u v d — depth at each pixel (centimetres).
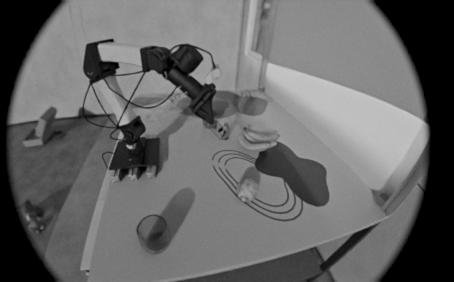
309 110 107.4
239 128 107.7
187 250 51.3
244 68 258.3
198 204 64.3
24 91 234.4
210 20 238.6
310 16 94.5
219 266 48.1
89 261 46.1
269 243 53.9
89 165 191.9
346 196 69.1
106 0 199.4
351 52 74.3
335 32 80.6
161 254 49.8
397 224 70.5
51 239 122.0
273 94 146.0
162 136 97.4
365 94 71.0
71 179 177.0
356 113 76.6
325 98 93.9
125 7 209.6
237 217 60.8
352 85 76.7
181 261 48.7
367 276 84.0
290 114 126.1
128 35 229.9
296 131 107.9
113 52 53.4
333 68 85.9
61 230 129.7
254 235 55.9
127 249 50.1
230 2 229.1
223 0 226.3
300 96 114.1
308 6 94.3
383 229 78.2
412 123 53.1
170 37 242.3
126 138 71.3
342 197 68.7
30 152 205.9
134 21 221.6
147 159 76.8
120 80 262.4
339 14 75.9
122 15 214.3
